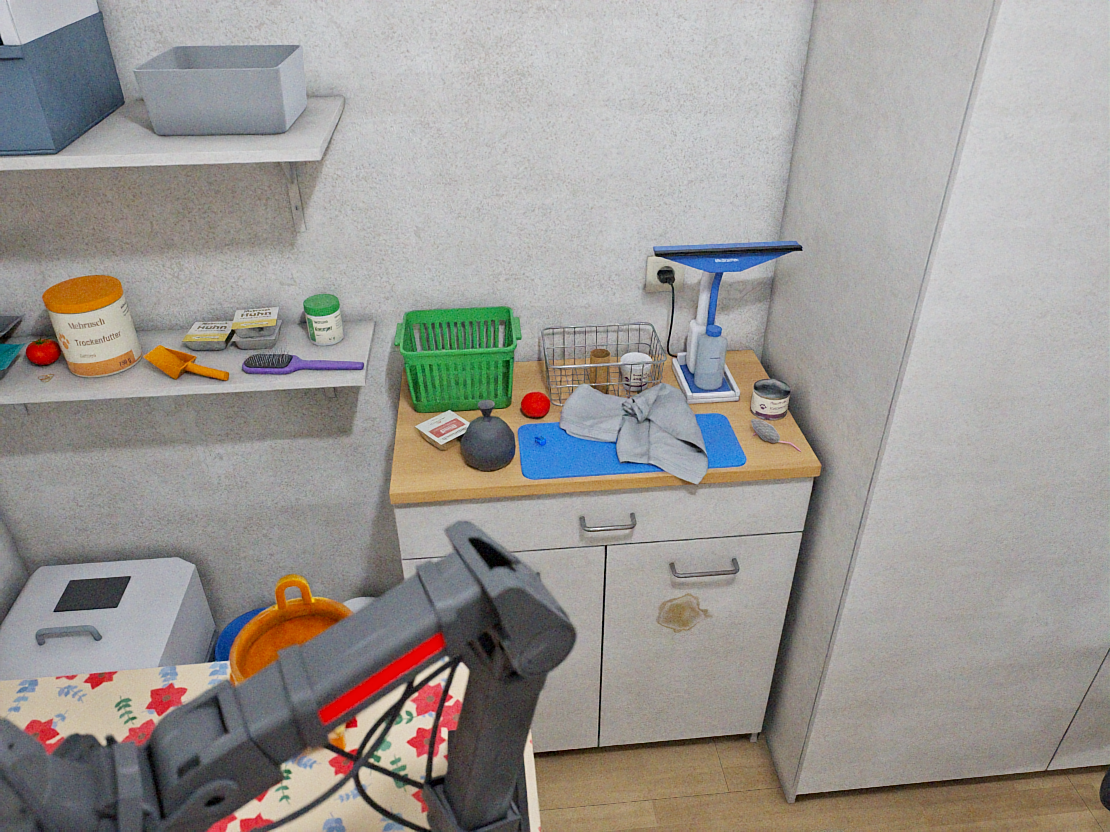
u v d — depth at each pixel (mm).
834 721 1755
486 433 1510
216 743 559
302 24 1474
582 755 2046
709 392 1737
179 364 1616
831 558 1605
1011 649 1682
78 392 1557
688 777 1997
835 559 1586
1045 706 1801
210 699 590
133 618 1887
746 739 2082
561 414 1663
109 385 1576
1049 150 1111
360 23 1482
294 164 1603
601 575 1685
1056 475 1434
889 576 1530
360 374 1608
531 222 1715
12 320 1692
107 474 1945
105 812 536
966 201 1139
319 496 2041
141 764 585
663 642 1813
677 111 1622
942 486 1421
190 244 1669
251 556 2123
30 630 1858
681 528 1637
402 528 1566
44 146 1232
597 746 2067
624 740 1989
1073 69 1055
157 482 1971
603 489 1542
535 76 1560
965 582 1559
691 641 1821
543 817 1914
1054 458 1412
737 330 1903
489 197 1677
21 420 1846
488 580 609
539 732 1940
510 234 1724
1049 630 1661
